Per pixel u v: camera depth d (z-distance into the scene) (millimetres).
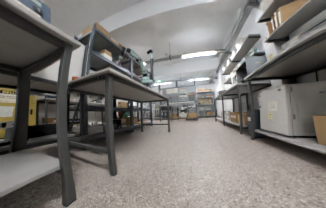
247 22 1936
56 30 335
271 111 939
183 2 1648
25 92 576
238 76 2028
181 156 967
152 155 1021
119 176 635
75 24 2193
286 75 1057
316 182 429
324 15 888
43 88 991
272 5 1019
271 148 839
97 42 1753
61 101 388
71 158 828
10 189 273
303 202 343
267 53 1387
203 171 673
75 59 1061
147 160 905
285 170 502
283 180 434
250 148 950
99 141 1547
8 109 1483
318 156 630
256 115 1296
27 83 585
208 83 7078
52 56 440
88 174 612
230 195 409
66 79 411
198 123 3597
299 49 525
